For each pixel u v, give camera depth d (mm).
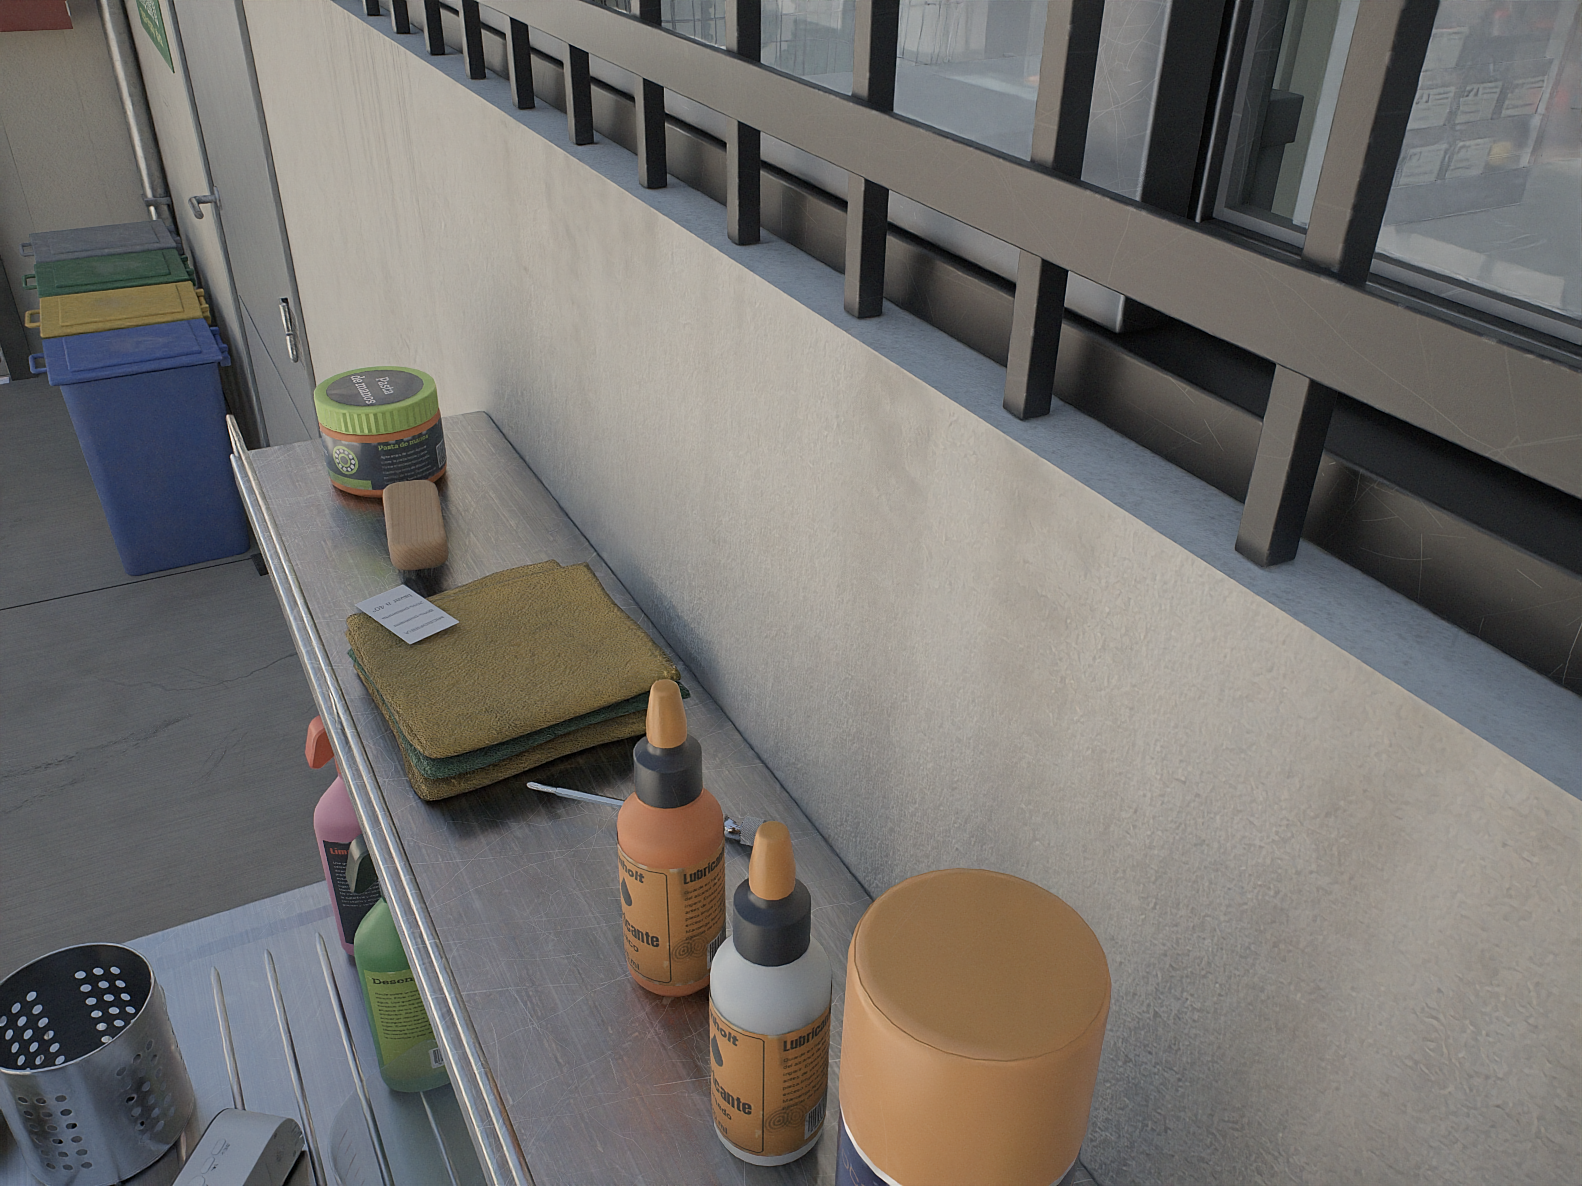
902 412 484
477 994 556
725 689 725
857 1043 315
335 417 910
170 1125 1004
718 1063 466
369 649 712
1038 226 395
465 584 782
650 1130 501
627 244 699
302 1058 1089
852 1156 336
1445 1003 320
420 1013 1009
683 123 690
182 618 3295
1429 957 321
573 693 684
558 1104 510
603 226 726
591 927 590
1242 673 356
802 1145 481
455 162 982
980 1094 295
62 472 3978
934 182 438
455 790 660
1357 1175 362
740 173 584
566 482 916
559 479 930
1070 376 442
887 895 332
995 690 472
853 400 516
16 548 3581
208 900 2466
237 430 960
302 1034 1110
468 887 610
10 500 3818
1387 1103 346
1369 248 312
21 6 4037
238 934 1197
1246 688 356
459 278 1057
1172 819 398
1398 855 322
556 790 650
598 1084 518
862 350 500
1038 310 416
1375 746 321
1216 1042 405
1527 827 288
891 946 317
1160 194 403
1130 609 392
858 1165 333
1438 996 322
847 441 528
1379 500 341
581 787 672
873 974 310
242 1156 946
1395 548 340
